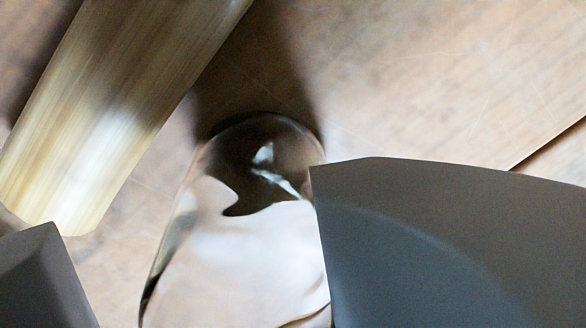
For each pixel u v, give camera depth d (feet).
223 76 0.426
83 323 0.208
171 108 0.376
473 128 0.481
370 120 0.464
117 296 0.553
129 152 0.381
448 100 0.462
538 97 0.470
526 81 0.459
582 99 0.476
